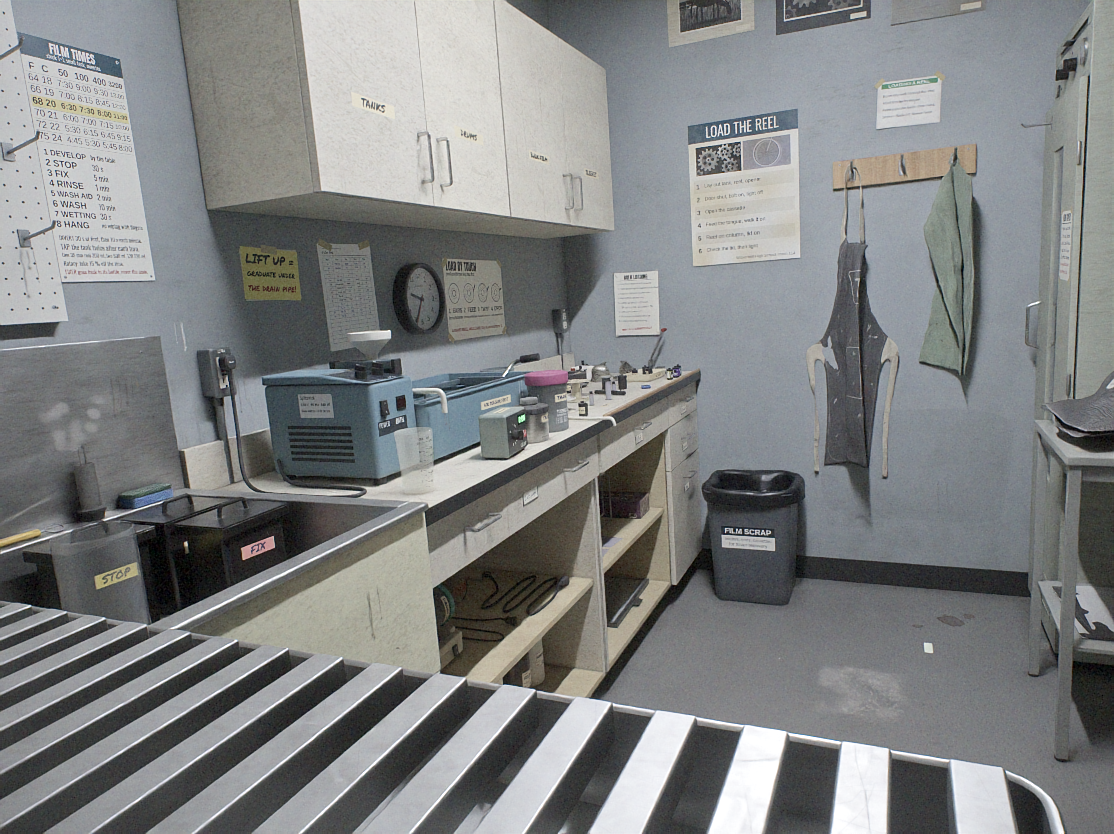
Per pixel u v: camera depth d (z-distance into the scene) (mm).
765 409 3156
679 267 3193
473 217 2178
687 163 3100
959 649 2527
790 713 2226
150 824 188
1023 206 2660
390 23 1711
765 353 3114
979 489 2883
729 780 176
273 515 1364
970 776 172
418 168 1813
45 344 1334
